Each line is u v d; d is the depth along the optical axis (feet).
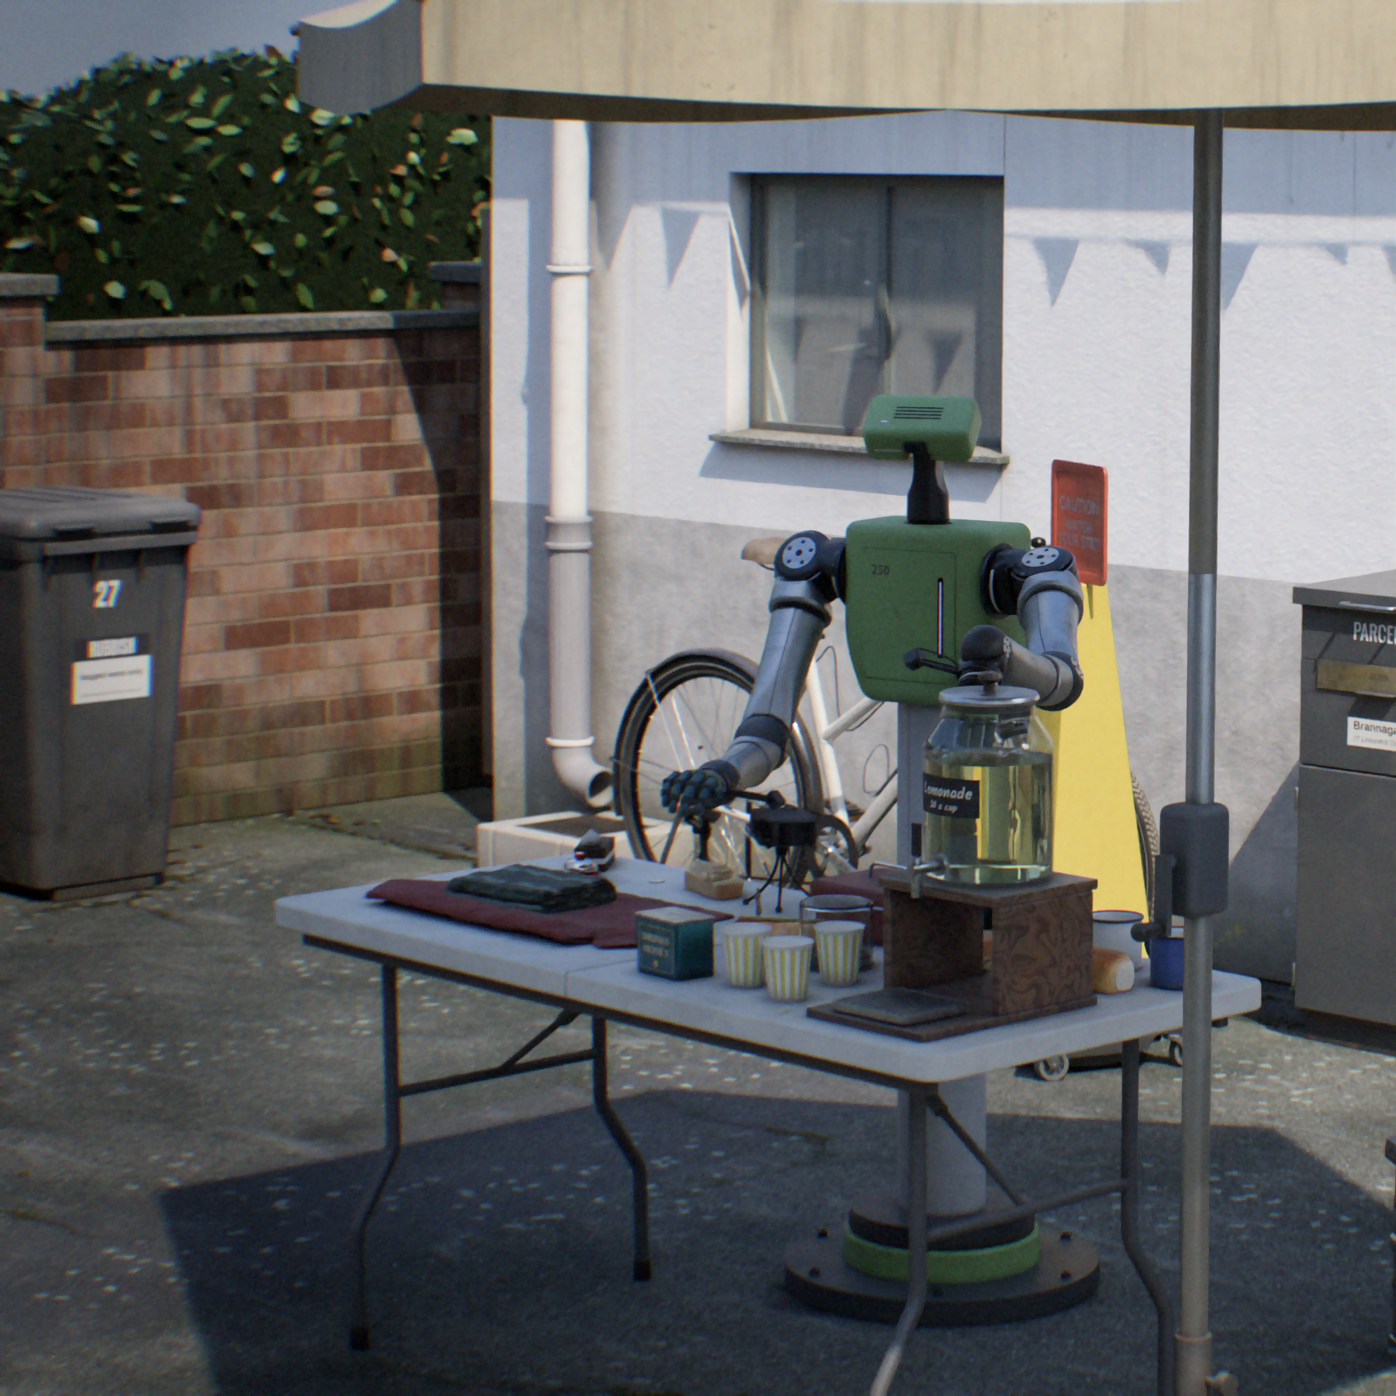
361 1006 28.874
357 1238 20.352
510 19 13.451
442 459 38.503
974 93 13.158
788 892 21.000
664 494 34.683
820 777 30.669
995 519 32.053
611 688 35.335
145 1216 22.860
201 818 36.596
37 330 34.667
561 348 34.836
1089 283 31.210
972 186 32.327
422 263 40.259
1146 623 31.056
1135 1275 22.262
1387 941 27.782
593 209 35.068
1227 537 30.450
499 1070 21.024
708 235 34.088
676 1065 27.258
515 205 35.784
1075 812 27.210
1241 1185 24.303
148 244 37.613
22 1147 24.348
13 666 32.154
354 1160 24.376
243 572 36.776
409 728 38.431
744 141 33.713
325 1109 25.677
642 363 34.763
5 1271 21.554
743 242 34.065
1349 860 27.959
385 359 37.873
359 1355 20.316
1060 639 20.335
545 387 35.663
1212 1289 22.001
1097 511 27.089
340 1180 23.877
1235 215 30.181
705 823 31.327
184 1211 23.011
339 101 15.844
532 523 35.911
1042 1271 21.774
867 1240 21.700
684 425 34.450
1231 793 30.598
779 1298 21.648
